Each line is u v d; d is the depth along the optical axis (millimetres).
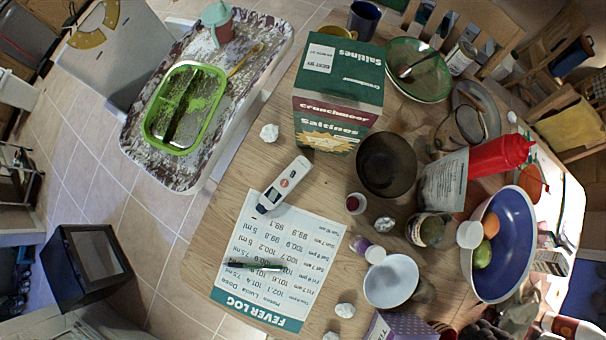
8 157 1205
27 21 1005
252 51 510
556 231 433
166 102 481
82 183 1206
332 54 272
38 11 1067
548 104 423
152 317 1033
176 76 493
